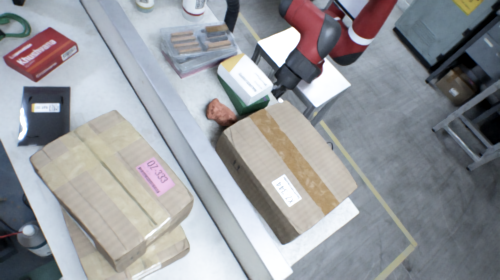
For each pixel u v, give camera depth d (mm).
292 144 718
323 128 2486
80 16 851
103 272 527
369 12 1189
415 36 3195
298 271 1912
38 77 726
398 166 2544
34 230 791
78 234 541
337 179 714
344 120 2593
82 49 807
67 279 580
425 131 2833
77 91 752
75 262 596
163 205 498
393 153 2592
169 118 677
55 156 484
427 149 2735
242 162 671
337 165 731
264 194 659
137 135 538
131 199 488
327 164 723
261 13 2884
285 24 2916
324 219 774
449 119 2708
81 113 730
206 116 805
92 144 508
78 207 462
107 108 755
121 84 796
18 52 719
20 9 805
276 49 1758
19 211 958
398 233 2253
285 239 678
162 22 903
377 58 3104
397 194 2411
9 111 684
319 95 1698
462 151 2862
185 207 511
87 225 457
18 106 694
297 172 690
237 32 2679
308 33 917
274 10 2959
